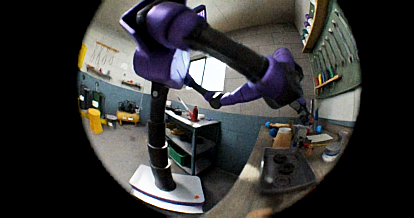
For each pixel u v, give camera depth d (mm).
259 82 179
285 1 605
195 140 739
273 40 1045
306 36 518
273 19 1018
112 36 887
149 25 146
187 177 474
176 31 155
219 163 974
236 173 794
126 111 1286
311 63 627
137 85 1827
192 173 620
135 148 721
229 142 1020
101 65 731
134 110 1587
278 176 103
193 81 792
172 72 342
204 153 1149
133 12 134
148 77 308
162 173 275
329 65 283
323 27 230
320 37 330
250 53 185
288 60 326
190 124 808
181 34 157
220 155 1014
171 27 150
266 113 899
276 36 1028
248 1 836
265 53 1078
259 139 463
